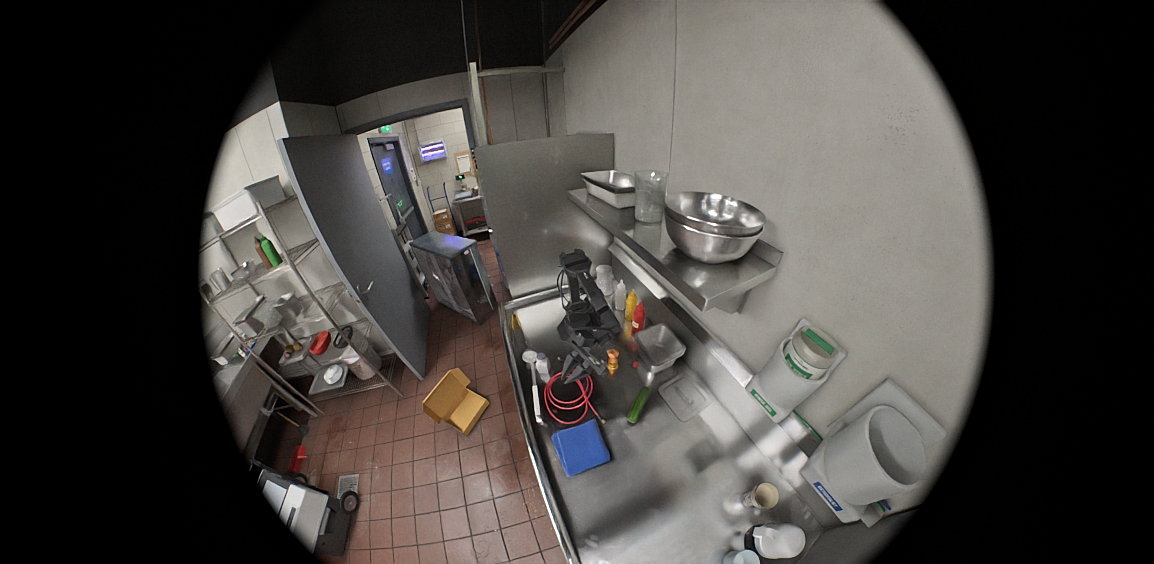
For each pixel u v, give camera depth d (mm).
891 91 170
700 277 476
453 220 3824
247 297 863
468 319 2447
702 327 820
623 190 779
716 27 403
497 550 831
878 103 199
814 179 368
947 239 159
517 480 1204
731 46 400
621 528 481
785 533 309
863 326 328
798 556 307
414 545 745
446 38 1264
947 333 167
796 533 299
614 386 893
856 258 326
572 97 1353
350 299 1410
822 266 402
